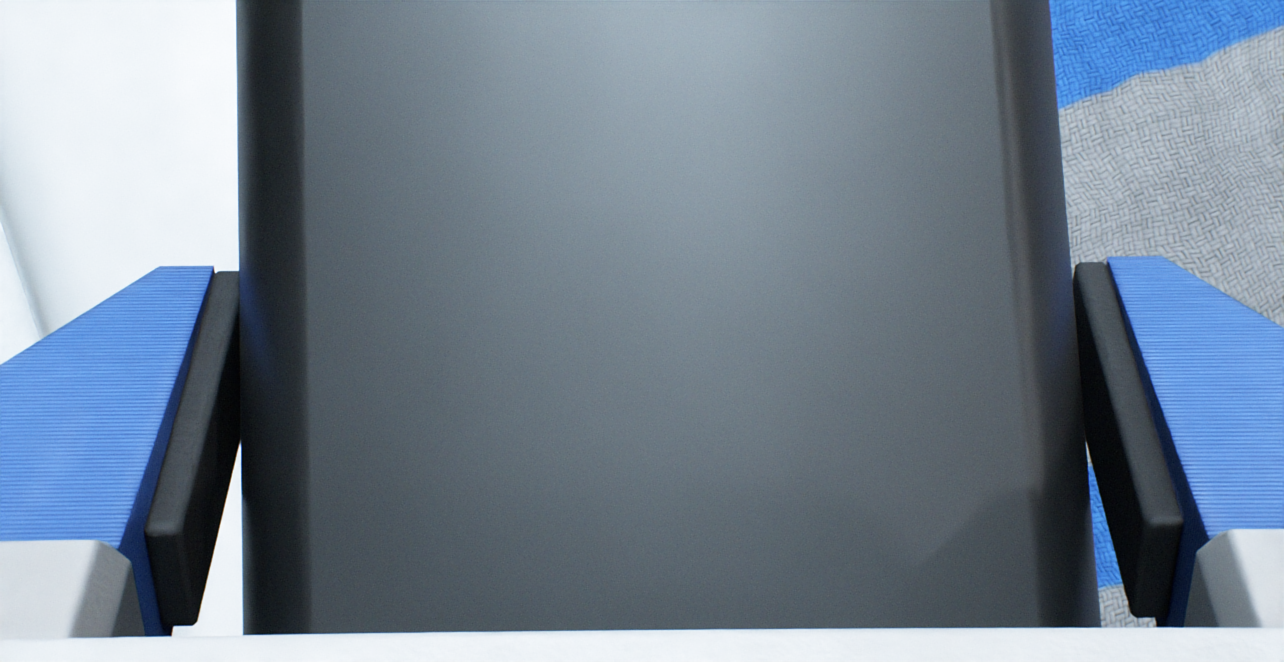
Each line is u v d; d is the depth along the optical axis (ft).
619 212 0.415
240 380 0.436
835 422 0.410
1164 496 0.400
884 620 0.405
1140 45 0.972
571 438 0.409
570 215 0.415
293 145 0.417
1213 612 0.363
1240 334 0.434
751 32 0.420
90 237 0.796
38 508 0.389
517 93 0.418
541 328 0.412
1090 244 0.966
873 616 0.405
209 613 0.779
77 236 0.796
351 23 0.420
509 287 0.413
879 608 0.405
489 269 0.413
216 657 0.304
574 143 0.417
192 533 0.407
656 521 0.407
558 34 0.420
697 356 0.411
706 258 0.414
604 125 0.418
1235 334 0.434
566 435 0.409
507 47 0.420
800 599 0.405
